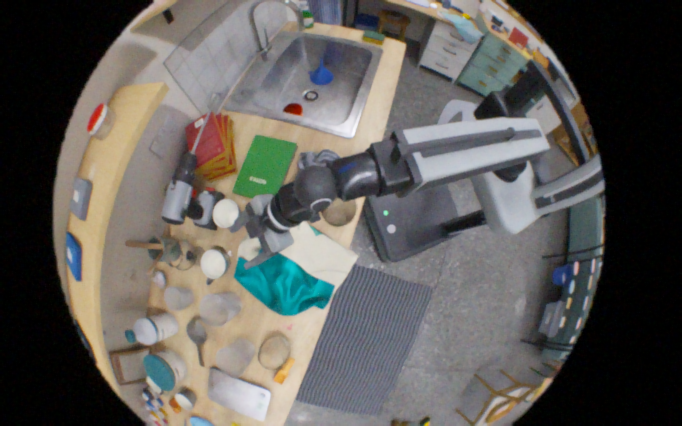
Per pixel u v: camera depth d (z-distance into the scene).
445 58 1.577
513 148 0.347
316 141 0.721
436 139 0.314
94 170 0.231
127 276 0.497
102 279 0.374
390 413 1.311
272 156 0.698
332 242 0.644
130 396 0.343
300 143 0.720
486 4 0.910
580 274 1.054
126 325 0.478
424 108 1.786
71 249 0.180
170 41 0.356
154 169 0.541
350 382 1.374
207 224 0.623
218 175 0.679
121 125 0.246
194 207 0.550
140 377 0.470
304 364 0.594
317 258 0.650
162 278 0.602
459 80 1.755
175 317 0.609
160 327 0.503
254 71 0.782
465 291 1.504
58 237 0.163
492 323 1.445
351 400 1.340
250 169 0.690
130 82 0.308
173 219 0.457
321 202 0.348
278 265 0.628
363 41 0.825
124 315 0.473
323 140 0.722
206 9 0.387
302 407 1.328
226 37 0.562
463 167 0.336
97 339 0.174
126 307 0.488
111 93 0.260
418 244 1.300
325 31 0.838
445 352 1.414
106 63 0.168
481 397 1.288
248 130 0.729
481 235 1.584
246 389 0.554
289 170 0.702
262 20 0.682
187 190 0.487
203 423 0.501
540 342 1.358
